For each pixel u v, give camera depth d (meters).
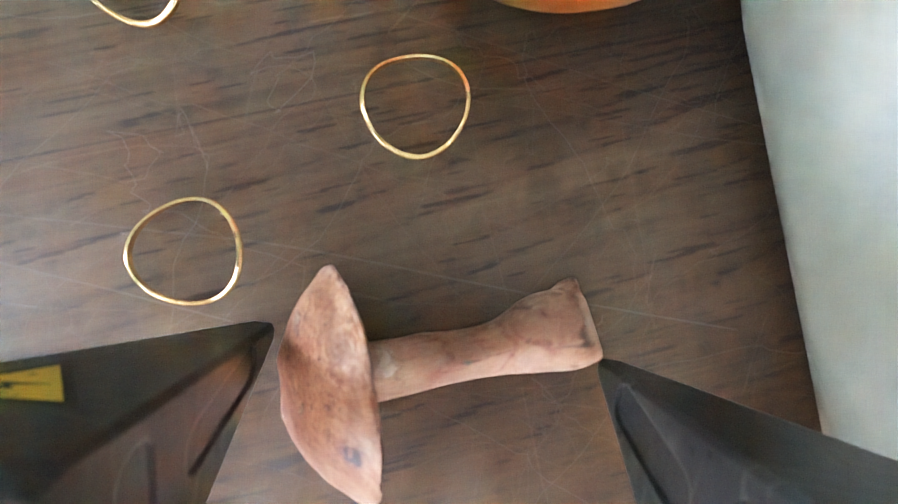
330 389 0.070
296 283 0.101
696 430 0.064
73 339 0.098
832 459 0.058
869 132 0.079
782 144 0.094
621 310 0.105
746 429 0.065
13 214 0.098
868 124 0.079
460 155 0.104
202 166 0.100
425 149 0.103
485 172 0.104
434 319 0.103
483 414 0.103
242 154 0.101
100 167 0.099
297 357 0.079
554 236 0.105
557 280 0.105
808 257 0.094
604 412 0.105
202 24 0.100
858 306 0.086
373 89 0.102
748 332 0.107
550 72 0.105
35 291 0.098
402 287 0.102
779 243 0.108
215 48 0.100
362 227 0.102
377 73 0.103
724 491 0.057
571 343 0.086
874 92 0.077
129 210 0.099
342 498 0.101
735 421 0.068
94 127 0.099
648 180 0.106
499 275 0.104
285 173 0.101
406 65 0.103
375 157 0.102
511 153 0.104
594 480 0.105
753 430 0.065
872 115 0.078
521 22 0.105
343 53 0.102
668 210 0.106
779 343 0.108
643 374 0.089
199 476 0.066
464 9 0.104
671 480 0.070
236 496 0.100
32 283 0.098
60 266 0.098
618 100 0.106
